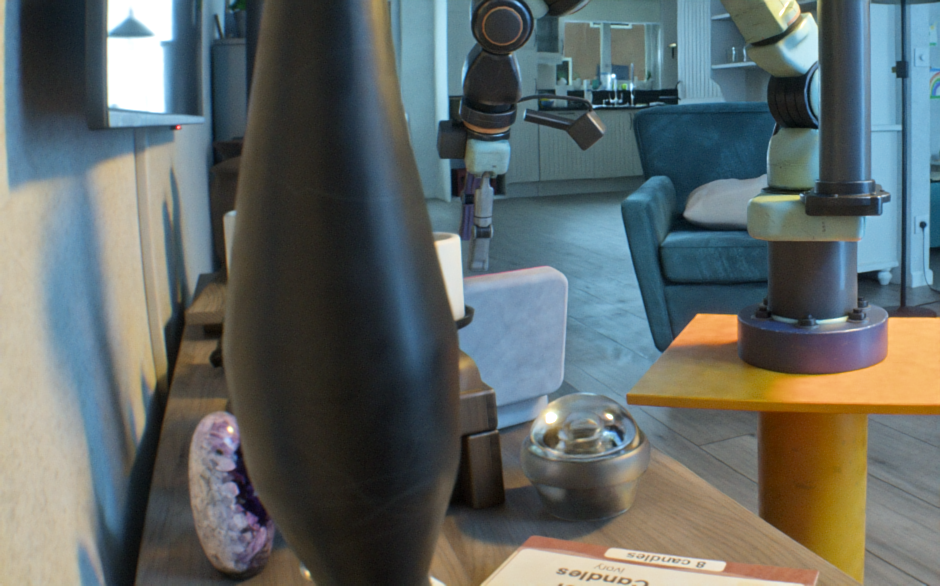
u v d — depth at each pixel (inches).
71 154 21.61
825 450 35.88
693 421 92.10
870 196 31.82
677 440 86.51
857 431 36.64
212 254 104.89
